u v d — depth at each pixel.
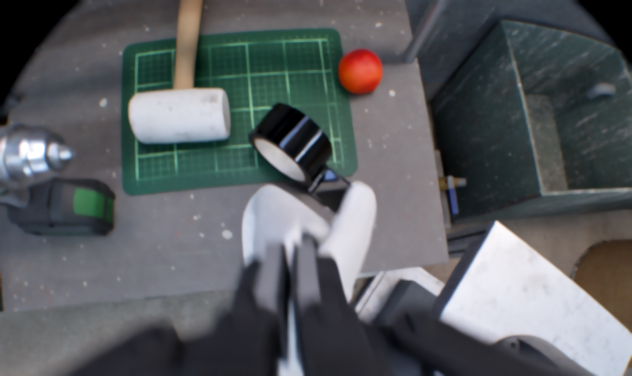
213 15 0.398
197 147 0.384
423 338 0.058
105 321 1.052
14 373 0.994
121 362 0.053
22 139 0.164
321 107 0.405
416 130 0.421
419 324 0.060
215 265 0.382
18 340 1.005
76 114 0.371
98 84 0.376
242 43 0.398
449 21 0.781
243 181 0.388
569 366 0.396
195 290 0.378
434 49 0.903
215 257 0.382
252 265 0.095
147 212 0.376
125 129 0.374
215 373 0.051
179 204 0.381
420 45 0.386
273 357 0.068
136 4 0.387
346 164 0.404
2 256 0.349
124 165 0.372
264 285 0.078
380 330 0.068
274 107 0.324
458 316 0.491
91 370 0.051
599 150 0.975
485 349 0.055
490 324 0.496
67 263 0.361
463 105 0.983
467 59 0.961
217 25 0.398
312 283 0.078
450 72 1.034
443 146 1.150
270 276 0.082
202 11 0.397
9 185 0.175
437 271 1.199
